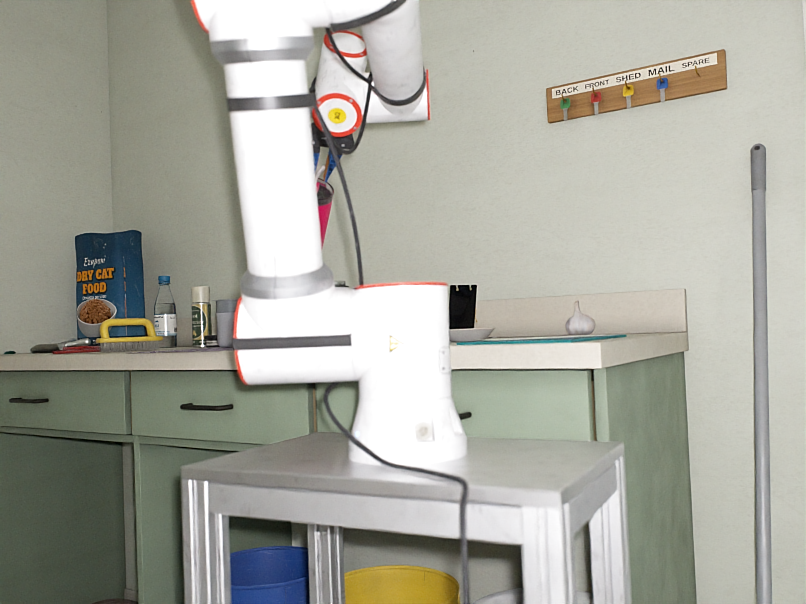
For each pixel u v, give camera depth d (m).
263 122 0.828
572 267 1.685
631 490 1.203
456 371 1.244
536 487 0.720
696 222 1.540
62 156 2.451
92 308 2.338
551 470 0.800
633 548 1.197
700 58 1.521
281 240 0.868
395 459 0.867
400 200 1.941
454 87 1.854
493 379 1.207
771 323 1.463
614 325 1.613
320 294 0.896
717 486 1.516
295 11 0.798
